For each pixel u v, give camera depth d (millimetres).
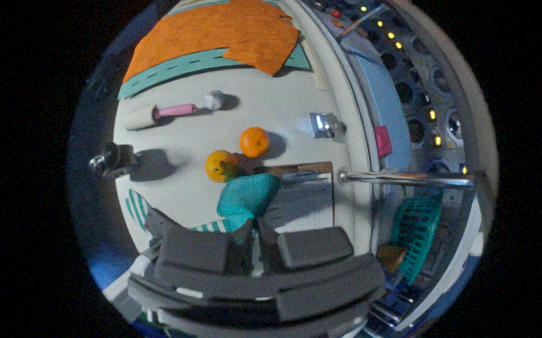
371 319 1509
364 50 538
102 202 502
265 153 294
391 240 586
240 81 296
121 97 138
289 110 345
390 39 1080
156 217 216
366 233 388
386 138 470
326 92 391
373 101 497
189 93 251
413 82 1254
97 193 453
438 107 971
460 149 727
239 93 297
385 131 467
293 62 323
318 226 377
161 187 236
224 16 218
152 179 226
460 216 151
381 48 1440
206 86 266
